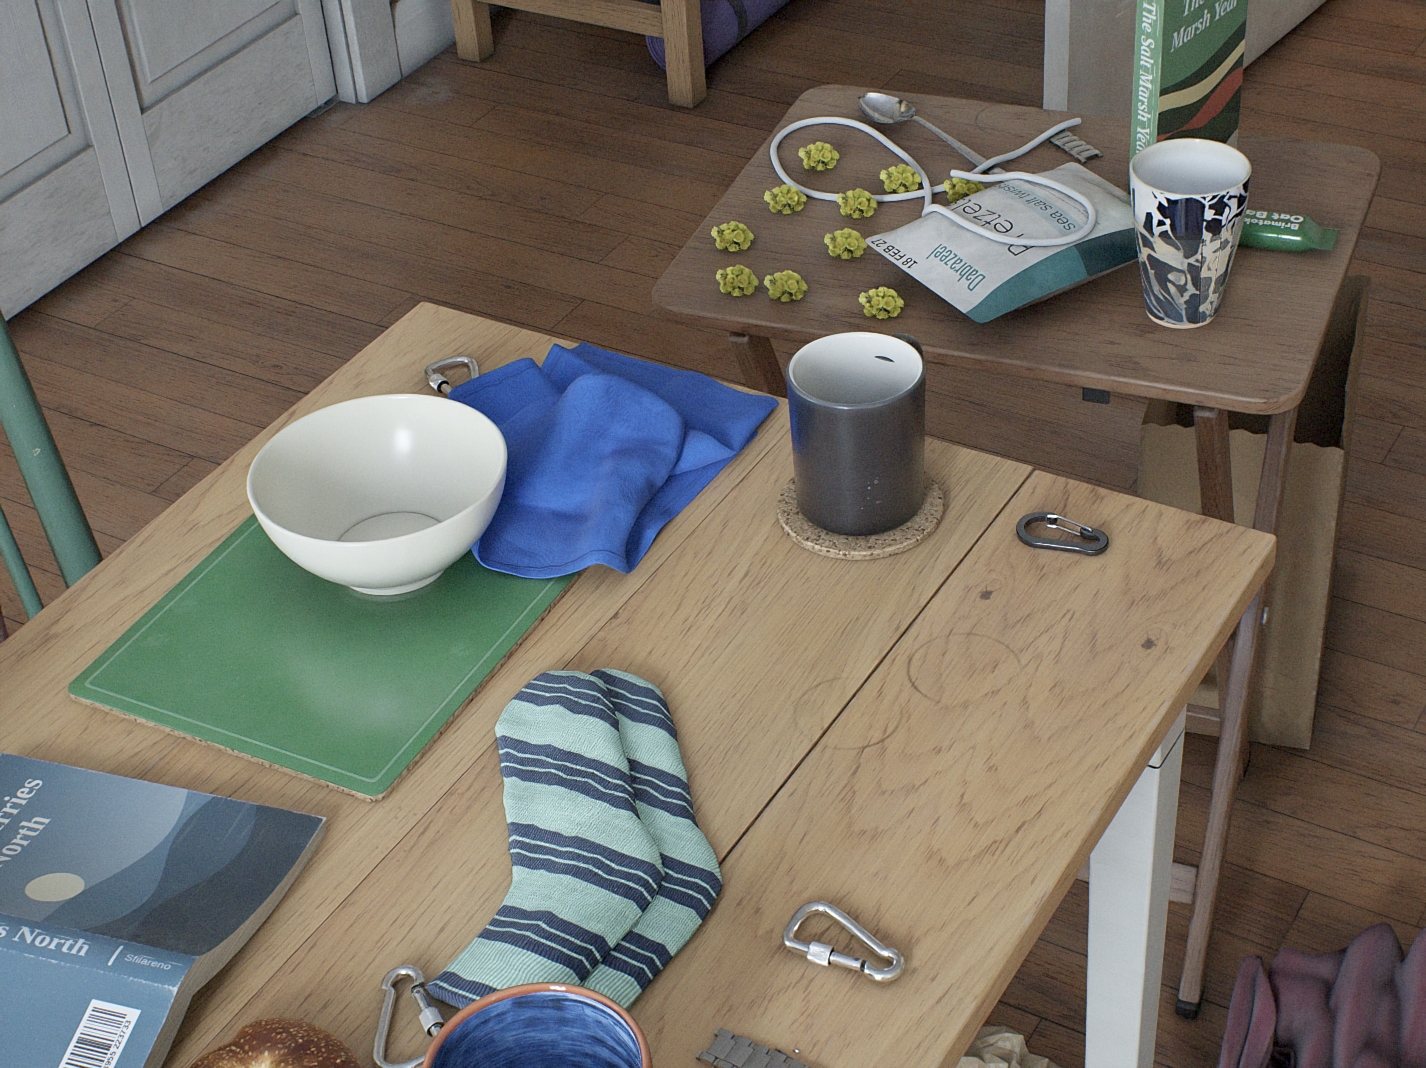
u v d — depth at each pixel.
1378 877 2.155
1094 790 1.214
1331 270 1.745
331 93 3.532
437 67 3.626
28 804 1.243
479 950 1.138
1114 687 1.276
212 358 3.000
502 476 1.345
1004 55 3.530
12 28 2.960
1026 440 2.738
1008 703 1.271
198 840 1.213
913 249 1.752
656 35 3.428
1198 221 1.624
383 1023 1.112
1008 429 2.758
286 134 3.481
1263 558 1.358
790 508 1.414
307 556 1.319
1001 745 1.245
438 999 1.124
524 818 1.213
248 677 1.322
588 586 1.377
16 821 1.232
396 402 1.418
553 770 1.233
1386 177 3.165
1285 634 2.225
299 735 1.280
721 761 1.250
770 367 1.849
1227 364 1.656
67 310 3.119
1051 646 1.306
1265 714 2.290
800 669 1.305
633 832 1.189
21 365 1.721
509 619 1.347
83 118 3.113
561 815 1.204
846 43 3.598
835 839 1.198
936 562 1.373
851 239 1.795
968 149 1.912
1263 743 2.306
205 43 3.272
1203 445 1.711
